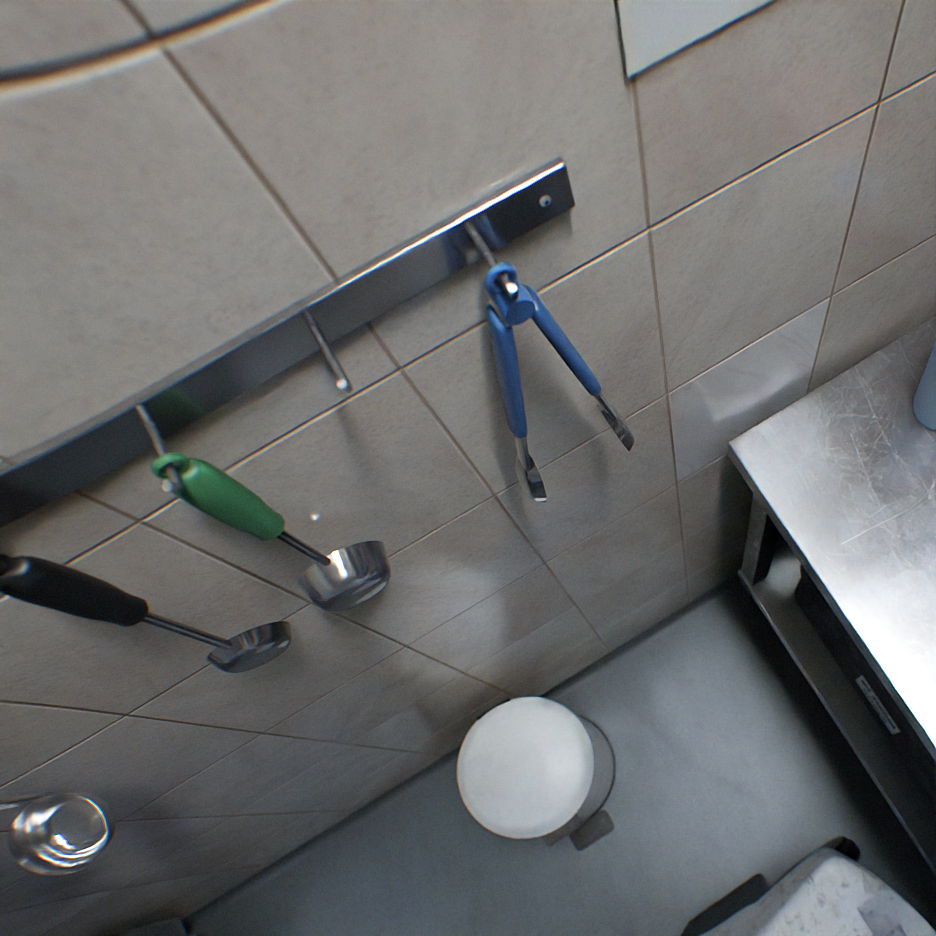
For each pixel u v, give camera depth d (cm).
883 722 155.7
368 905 178.8
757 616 190.9
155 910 155.3
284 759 121.7
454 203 49.4
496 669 144.4
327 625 90.4
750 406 104.6
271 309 48.4
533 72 44.4
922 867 178.4
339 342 54.1
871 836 180.0
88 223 38.4
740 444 107.2
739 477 127.5
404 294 52.4
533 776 145.8
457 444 73.4
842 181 71.4
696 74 51.1
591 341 71.0
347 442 64.0
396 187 46.0
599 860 179.9
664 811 181.9
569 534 107.5
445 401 66.6
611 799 182.7
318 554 67.0
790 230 73.7
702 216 64.5
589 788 148.3
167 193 38.9
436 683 131.7
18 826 71.6
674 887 178.5
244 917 178.7
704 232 66.5
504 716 149.5
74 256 39.3
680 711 186.5
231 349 48.2
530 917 177.7
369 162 43.5
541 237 56.3
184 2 33.6
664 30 46.5
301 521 69.9
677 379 86.4
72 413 46.7
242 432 56.2
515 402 61.7
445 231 49.7
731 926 153.1
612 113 50.2
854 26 55.2
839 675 165.6
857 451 106.7
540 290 61.3
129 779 95.6
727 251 70.9
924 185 80.2
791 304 86.4
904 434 107.1
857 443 106.9
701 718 186.1
